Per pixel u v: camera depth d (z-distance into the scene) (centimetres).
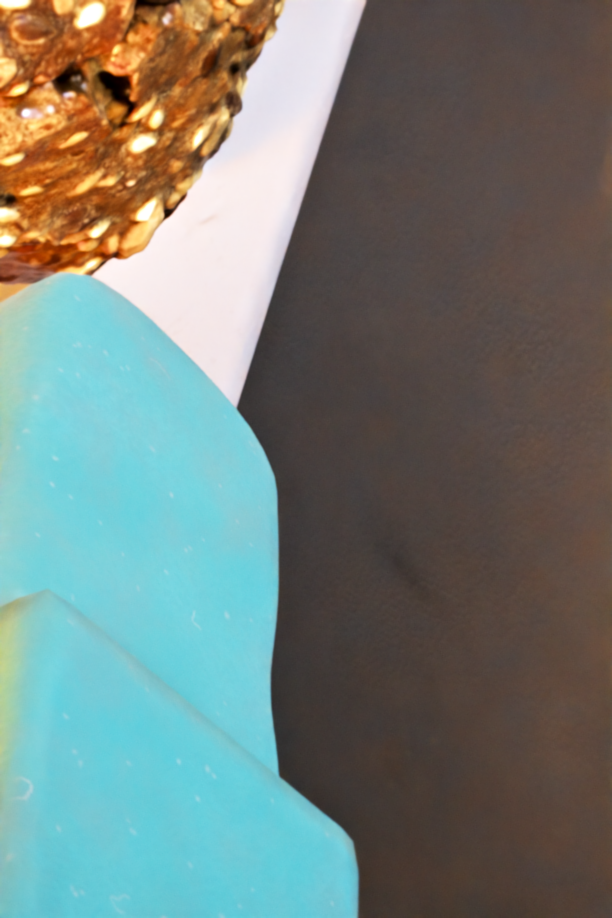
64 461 10.2
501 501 53.3
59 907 7.5
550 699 53.0
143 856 8.3
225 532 11.3
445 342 54.1
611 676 50.9
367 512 58.2
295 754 63.3
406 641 57.7
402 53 53.6
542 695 53.2
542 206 50.2
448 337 54.0
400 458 56.6
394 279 55.5
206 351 32.6
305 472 60.4
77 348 10.9
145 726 8.7
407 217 54.6
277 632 63.0
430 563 56.2
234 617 10.9
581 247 49.3
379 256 55.8
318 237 58.0
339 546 59.6
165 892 8.2
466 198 52.5
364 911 61.6
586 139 48.5
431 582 56.3
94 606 9.6
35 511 9.7
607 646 50.9
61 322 11.0
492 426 53.1
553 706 52.9
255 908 8.8
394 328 55.8
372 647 59.1
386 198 55.2
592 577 50.9
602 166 48.3
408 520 56.7
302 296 59.1
